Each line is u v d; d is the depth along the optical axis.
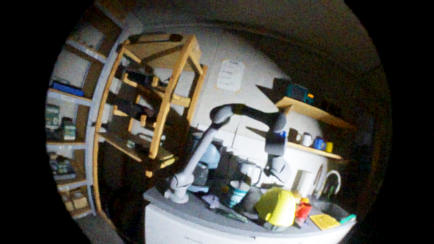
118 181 1.181
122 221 0.687
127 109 0.776
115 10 0.537
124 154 1.128
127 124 1.207
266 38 1.087
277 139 0.371
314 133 0.964
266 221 0.447
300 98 0.865
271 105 1.036
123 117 1.224
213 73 1.122
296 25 0.830
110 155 1.221
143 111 0.790
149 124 0.776
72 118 0.714
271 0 0.671
